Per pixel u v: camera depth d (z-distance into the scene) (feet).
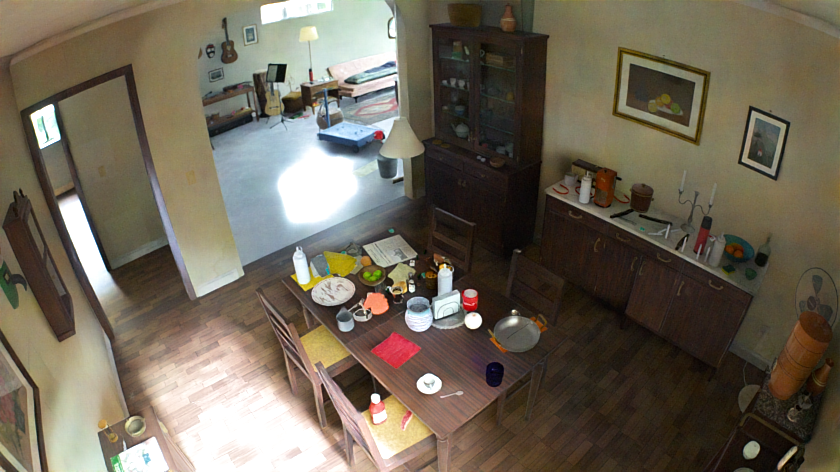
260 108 27.310
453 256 10.491
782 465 4.545
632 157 10.635
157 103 9.707
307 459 8.372
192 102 10.364
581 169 11.384
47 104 7.547
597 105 10.831
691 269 8.811
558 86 11.522
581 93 11.054
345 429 7.631
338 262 9.346
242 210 17.100
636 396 9.260
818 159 6.635
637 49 9.249
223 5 9.710
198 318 11.921
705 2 7.348
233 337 11.316
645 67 9.264
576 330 11.193
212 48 23.787
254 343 11.145
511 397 9.597
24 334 4.327
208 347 10.981
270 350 10.948
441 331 7.894
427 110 15.836
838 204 6.512
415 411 6.498
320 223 15.997
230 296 12.737
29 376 3.785
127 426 5.753
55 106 10.367
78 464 4.173
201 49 23.136
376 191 17.853
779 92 6.874
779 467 4.605
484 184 13.101
